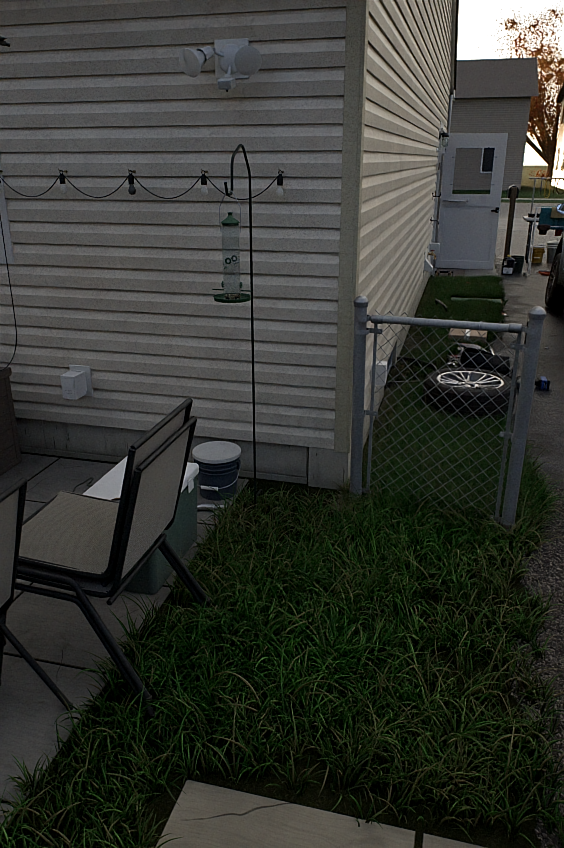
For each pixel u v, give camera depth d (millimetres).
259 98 3157
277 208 3305
